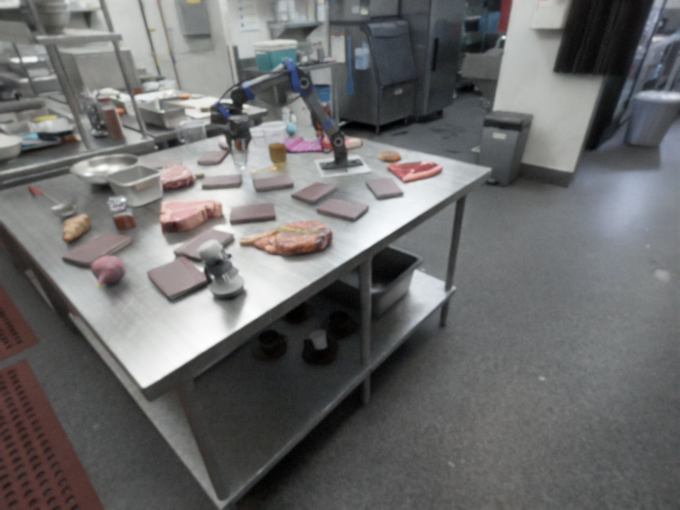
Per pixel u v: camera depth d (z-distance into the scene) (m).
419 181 1.566
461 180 1.560
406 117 5.480
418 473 1.449
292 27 4.548
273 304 0.944
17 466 1.519
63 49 2.982
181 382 0.879
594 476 1.430
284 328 1.768
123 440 1.600
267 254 1.137
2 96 2.563
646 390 1.729
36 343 2.082
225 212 1.380
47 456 1.547
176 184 1.563
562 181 3.545
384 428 1.603
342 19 4.735
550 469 1.452
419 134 5.137
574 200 3.330
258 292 0.986
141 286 1.023
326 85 4.778
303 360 1.605
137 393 1.497
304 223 1.205
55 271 1.095
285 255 1.116
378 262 2.072
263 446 1.300
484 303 2.241
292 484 1.430
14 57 4.063
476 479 1.427
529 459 1.484
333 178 1.621
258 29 4.247
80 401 1.767
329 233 1.155
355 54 4.811
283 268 1.073
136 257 1.144
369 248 1.166
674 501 1.361
